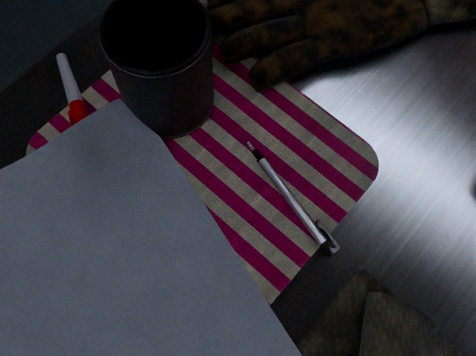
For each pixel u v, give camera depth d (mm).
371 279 387
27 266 387
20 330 369
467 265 397
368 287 384
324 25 440
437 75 464
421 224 409
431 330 354
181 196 409
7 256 390
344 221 409
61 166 414
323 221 404
